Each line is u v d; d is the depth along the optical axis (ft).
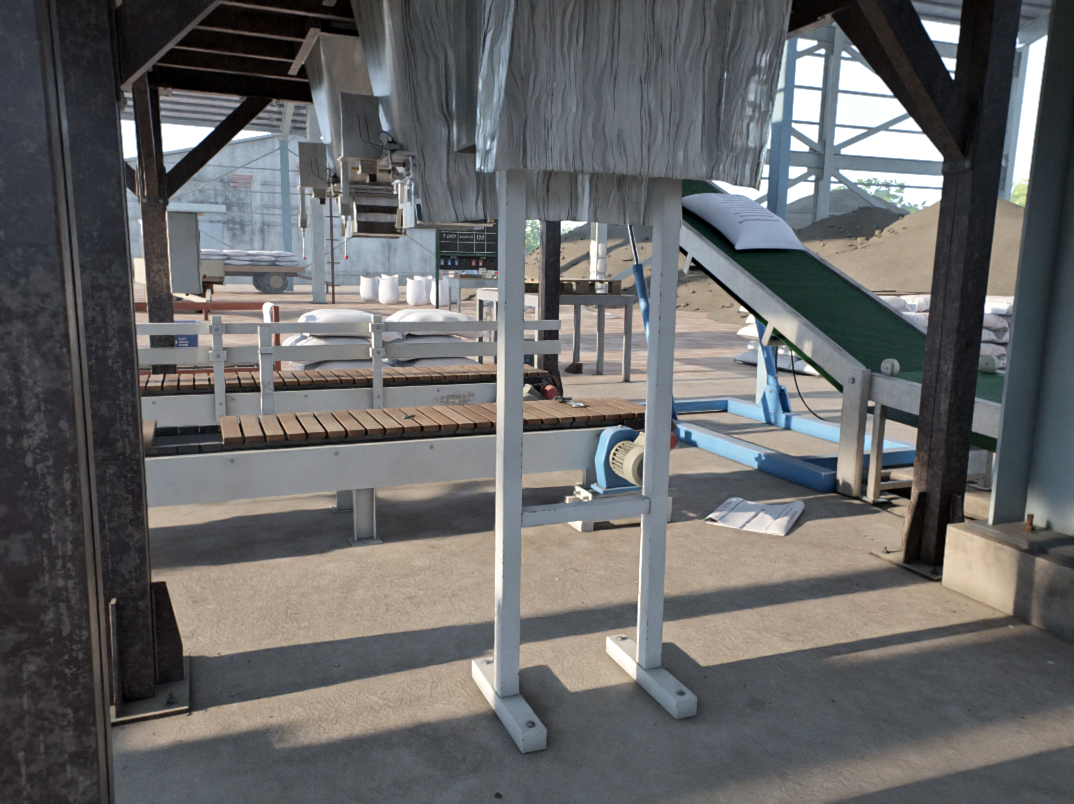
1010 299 31.188
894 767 6.133
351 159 11.147
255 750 6.198
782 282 16.030
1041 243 8.982
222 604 8.796
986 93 9.258
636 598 9.102
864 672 7.548
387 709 6.771
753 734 6.506
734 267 16.164
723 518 11.878
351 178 14.939
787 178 19.702
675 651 7.867
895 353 14.124
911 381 12.752
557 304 21.136
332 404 15.134
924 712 6.900
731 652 7.872
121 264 6.243
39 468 3.252
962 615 8.853
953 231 9.653
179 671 7.103
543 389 16.515
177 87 17.510
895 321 15.333
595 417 11.909
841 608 8.953
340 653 7.724
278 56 15.058
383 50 10.280
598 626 8.378
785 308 14.852
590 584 9.479
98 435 6.367
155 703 6.755
